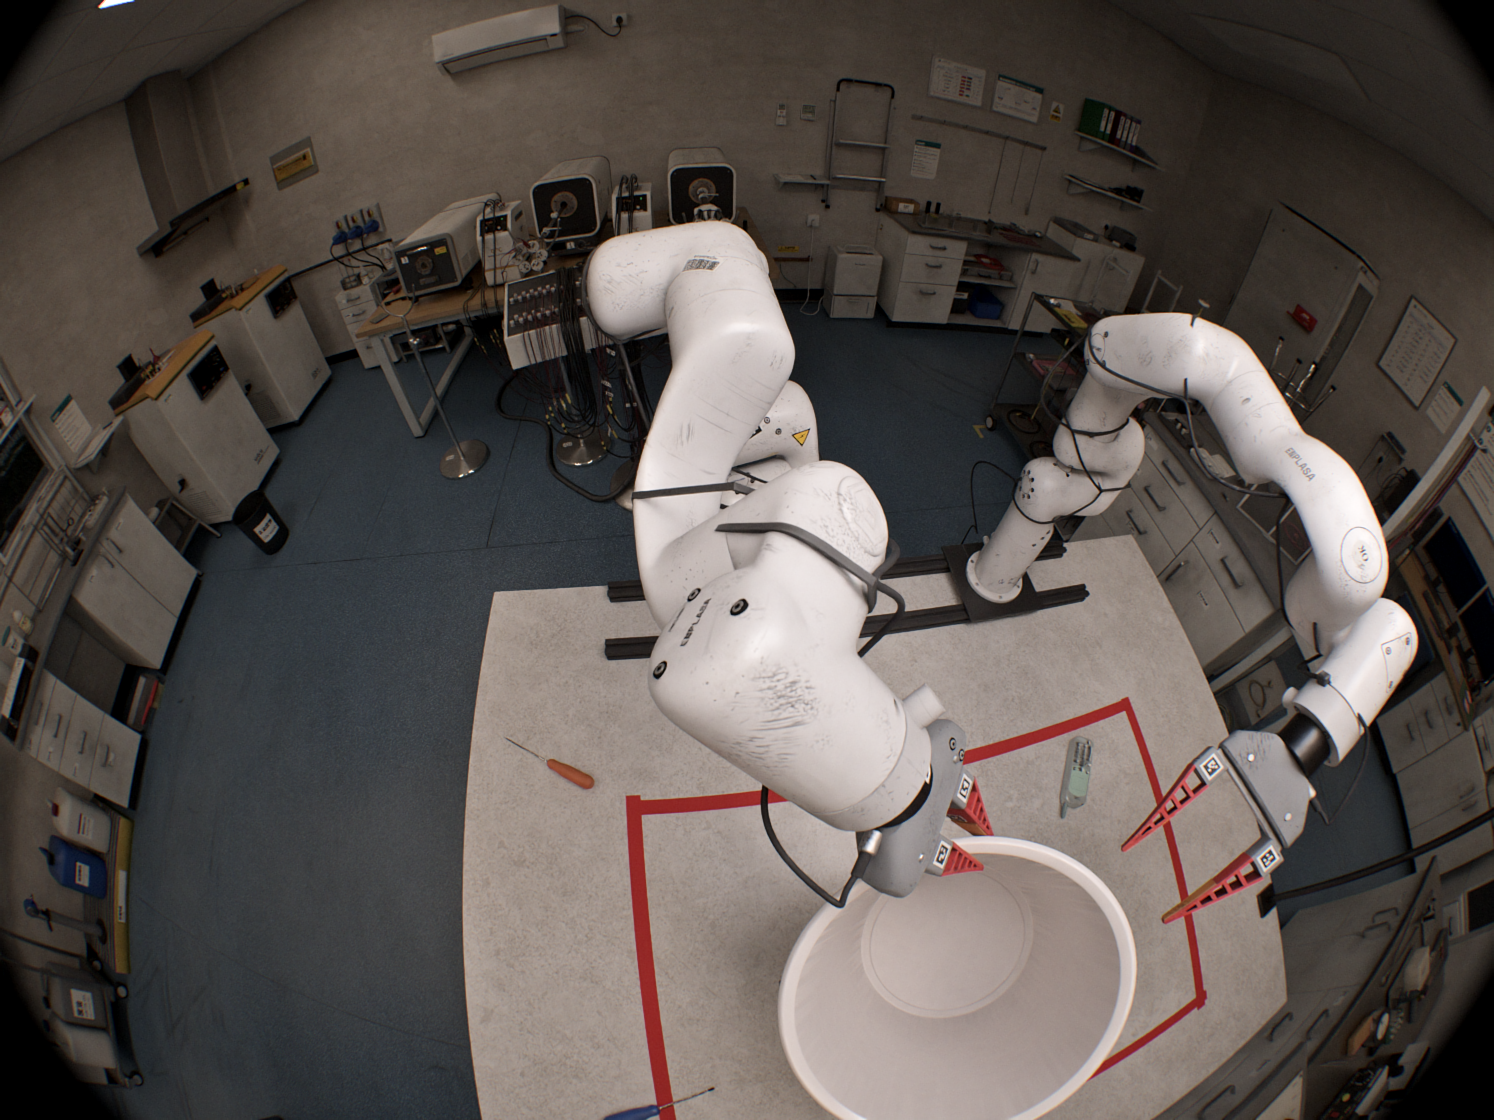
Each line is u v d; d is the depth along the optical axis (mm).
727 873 624
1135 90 2110
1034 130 2554
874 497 245
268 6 769
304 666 1583
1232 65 1364
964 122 2559
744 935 562
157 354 1544
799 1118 358
